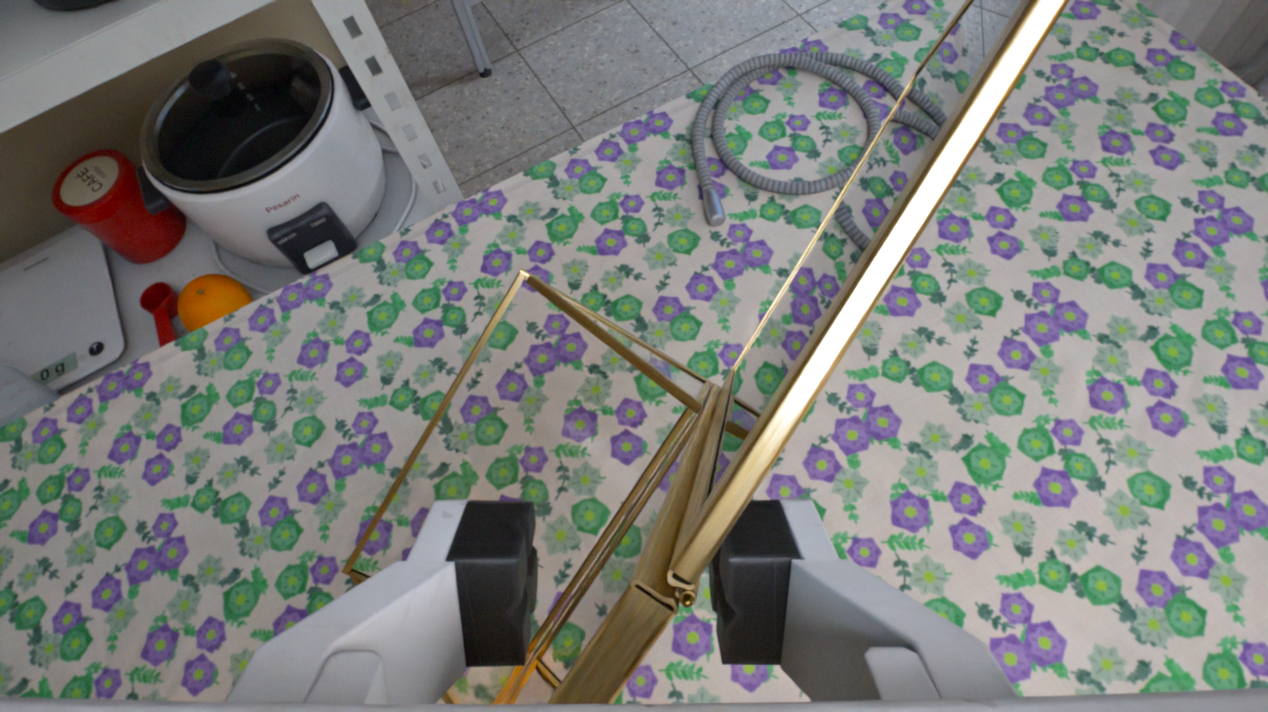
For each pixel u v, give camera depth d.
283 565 0.468
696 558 0.079
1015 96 0.570
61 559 0.488
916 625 0.078
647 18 1.697
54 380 0.790
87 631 0.463
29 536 0.498
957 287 0.501
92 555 0.486
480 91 1.653
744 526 0.098
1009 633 0.402
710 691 0.407
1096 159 0.535
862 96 0.575
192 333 0.559
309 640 0.075
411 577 0.087
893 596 0.083
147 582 0.473
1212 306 0.473
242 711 0.058
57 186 0.795
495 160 1.554
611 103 1.589
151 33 0.472
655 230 0.551
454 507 0.103
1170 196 0.514
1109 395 0.455
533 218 0.570
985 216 0.524
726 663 0.098
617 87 1.608
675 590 0.082
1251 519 0.412
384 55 0.569
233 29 0.848
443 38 1.750
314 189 0.738
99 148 0.876
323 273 0.570
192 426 0.522
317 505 0.484
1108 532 0.419
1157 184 0.519
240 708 0.058
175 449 0.516
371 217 0.836
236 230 0.743
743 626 0.095
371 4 1.842
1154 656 0.388
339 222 0.772
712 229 0.546
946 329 0.488
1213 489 0.422
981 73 0.073
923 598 0.416
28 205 0.884
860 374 0.481
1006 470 0.442
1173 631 0.392
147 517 0.494
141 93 0.851
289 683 0.070
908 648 0.076
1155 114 0.547
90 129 0.852
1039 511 0.429
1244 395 0.445
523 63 1.677
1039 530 0.424
